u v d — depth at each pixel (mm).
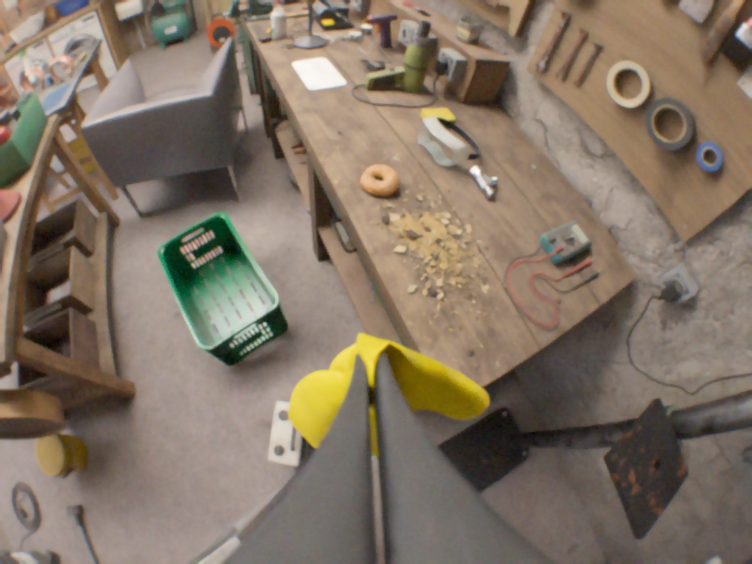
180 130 1151
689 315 588
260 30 1056
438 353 542
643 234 668
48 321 916
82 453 945
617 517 916
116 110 1079
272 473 1129
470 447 1229
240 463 1127
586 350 990
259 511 532
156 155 1222
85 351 974
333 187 683
